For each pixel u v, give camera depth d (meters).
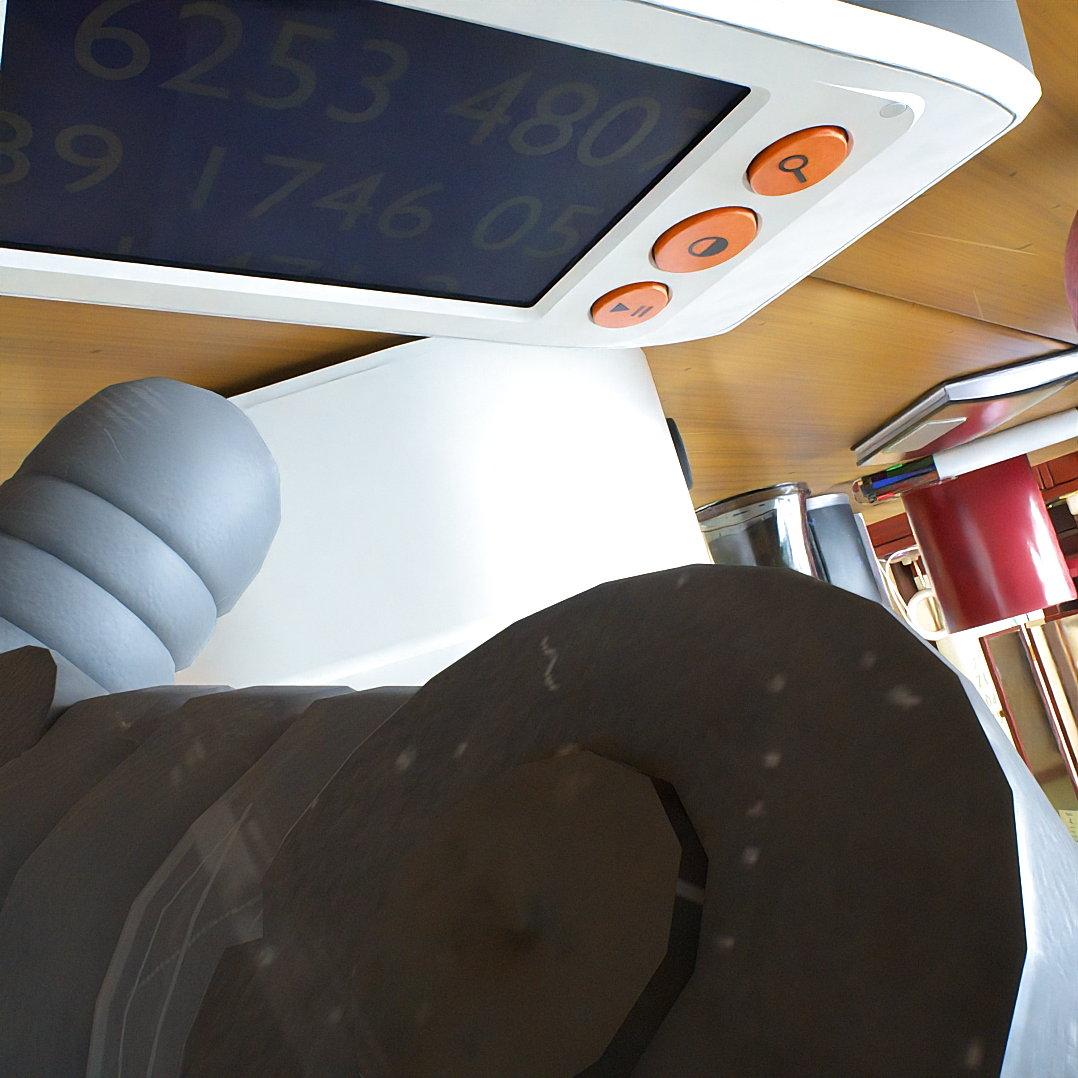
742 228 0.150
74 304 0.191
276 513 0.078
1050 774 3.013
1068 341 0.451
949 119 0.136
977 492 0.730
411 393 0.235
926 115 0.134
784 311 0.306
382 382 0.236
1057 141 0.242
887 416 0.497
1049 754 3.035
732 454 0.481
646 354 0.309
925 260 0.297
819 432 0.489
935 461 0.644
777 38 0.115
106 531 0.068
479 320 0.169
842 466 0.599
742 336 0.318
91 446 0.071
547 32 0.110
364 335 0.239
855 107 0.128
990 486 0.729
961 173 0.245
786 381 0.383
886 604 0.813
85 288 0.147
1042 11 0.186
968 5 0.129
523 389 0.239
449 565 0.230
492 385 0.237
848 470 0.619
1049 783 3.000
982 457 0.636
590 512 0.238
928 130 0.138
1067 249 0.248
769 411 0.421
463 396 0.236
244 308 0.157
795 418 0.446
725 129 0.130
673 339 0.190
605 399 0.250
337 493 0.234
